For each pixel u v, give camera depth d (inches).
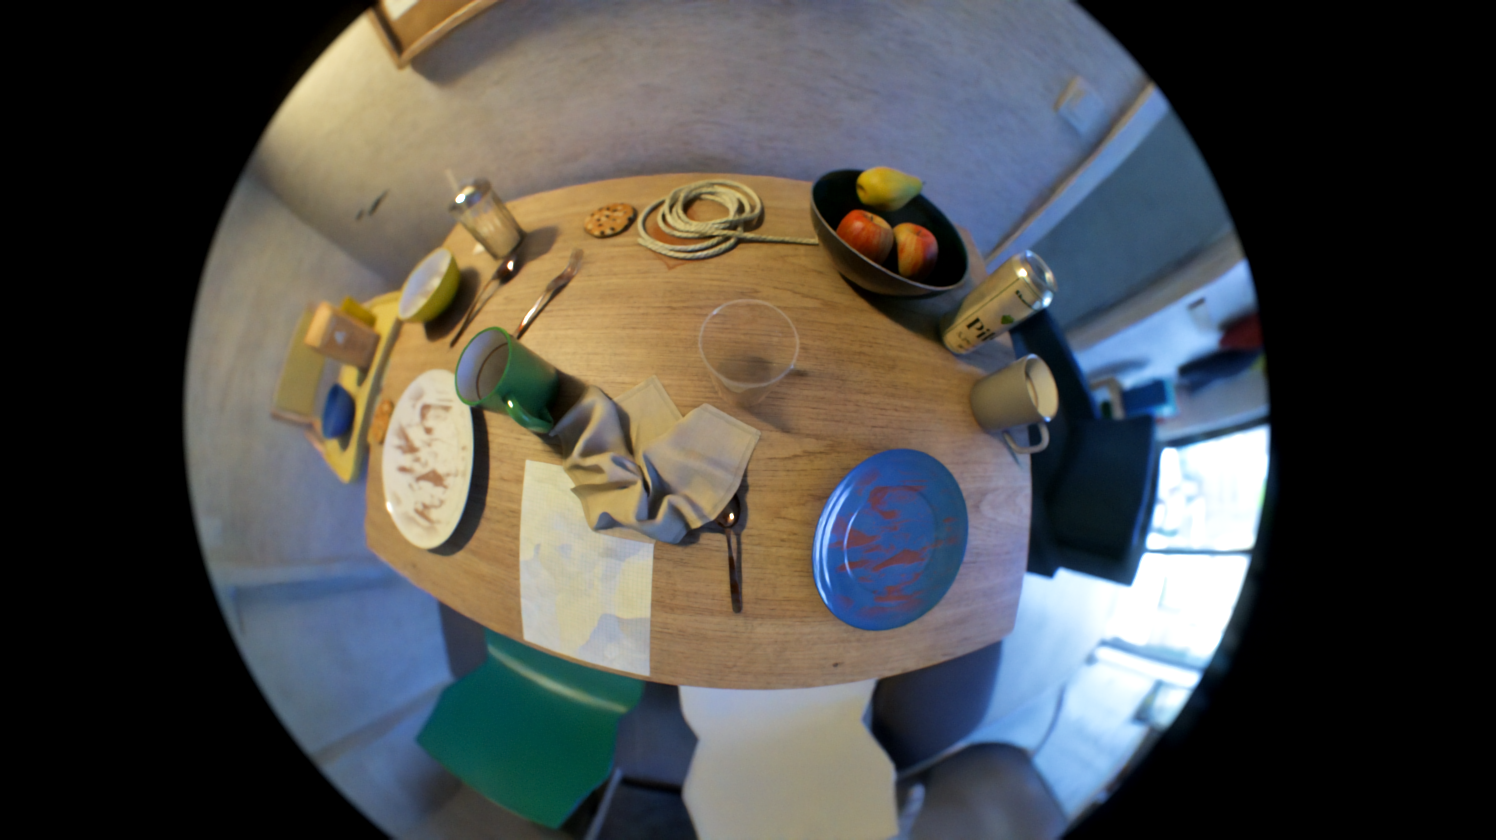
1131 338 15.96
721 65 8.42
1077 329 24.71
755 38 6.63
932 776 10.80
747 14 5.23
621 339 12.30
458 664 29.46
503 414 9.31
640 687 17.23
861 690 16.99
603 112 10.95
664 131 12.96
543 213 14.79
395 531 9.78
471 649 30.94
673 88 9.87
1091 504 14.47
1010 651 29.84
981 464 10.96
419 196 12.35
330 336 7.79
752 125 12.44
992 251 17.30
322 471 13.77
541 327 12.54
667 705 30.95
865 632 9.37
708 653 9.28
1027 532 9.99
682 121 12.26
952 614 9.28
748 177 15.16
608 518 10.40
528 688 15.28
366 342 11.27
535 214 14.83
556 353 12.19
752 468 11.05
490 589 9.54
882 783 7.86
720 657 9.24
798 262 13.33
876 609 9.23
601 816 13.83
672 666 9.09
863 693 16.78
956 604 9.40
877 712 17.26
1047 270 6.23
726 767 12.03
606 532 10.38
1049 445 25.07
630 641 9.33
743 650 9.32
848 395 11.72
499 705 12.00
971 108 6.92
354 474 9.84
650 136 13.27
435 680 23.60
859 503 10.42
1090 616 27.80
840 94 9.30
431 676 23.19
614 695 17.01
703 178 15.12
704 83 9.60
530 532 10.31
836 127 11.63
